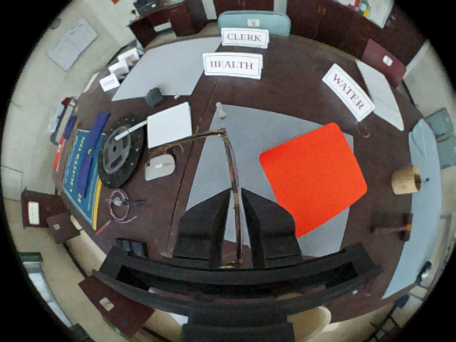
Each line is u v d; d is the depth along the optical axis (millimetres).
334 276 54
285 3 1034
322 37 1196
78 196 405
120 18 1156
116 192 370
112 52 1955
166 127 375
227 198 122
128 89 470
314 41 1346
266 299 257
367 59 451
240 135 346
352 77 348
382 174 273
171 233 322
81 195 387
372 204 264
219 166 337
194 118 378
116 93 486
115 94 486
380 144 289
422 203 197
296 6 858
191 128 373
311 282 59
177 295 283
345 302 207
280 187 306
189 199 330
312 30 1157
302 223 283
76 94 1562
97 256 1105
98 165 388
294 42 413
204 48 453
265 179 318
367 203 268
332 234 268
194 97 395
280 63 389
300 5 817
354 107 307
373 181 276
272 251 59
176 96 399
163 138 373
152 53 518
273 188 308
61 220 486
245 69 366
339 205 277
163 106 407
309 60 381
